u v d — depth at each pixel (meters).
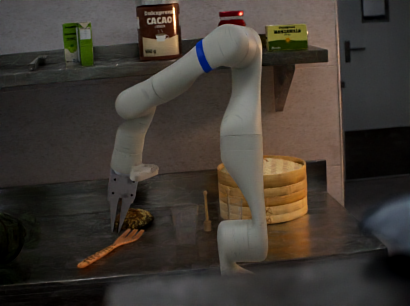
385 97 5.964
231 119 1.689
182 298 0.328
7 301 1.855
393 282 0.328
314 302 0.314
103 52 2.322
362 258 0.360
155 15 2.138
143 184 2.400
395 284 0.326
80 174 2.398
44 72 2.088
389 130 6.017
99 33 2.325
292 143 2.460
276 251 1.947
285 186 2.168
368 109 5.966
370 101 5.956
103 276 1.846
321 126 2.461
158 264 1.908
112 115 2.376
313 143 2.469
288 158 2.357
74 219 2.341
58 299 1.899
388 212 0.365
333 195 2.509
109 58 2.328
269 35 2.220
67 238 2.157
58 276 1.860
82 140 2.379
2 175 2.369
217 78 2.394
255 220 1.674
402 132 6.033
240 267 1.748
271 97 2.425
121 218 2.010
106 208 2.400
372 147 6.025
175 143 2.416
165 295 0.333
